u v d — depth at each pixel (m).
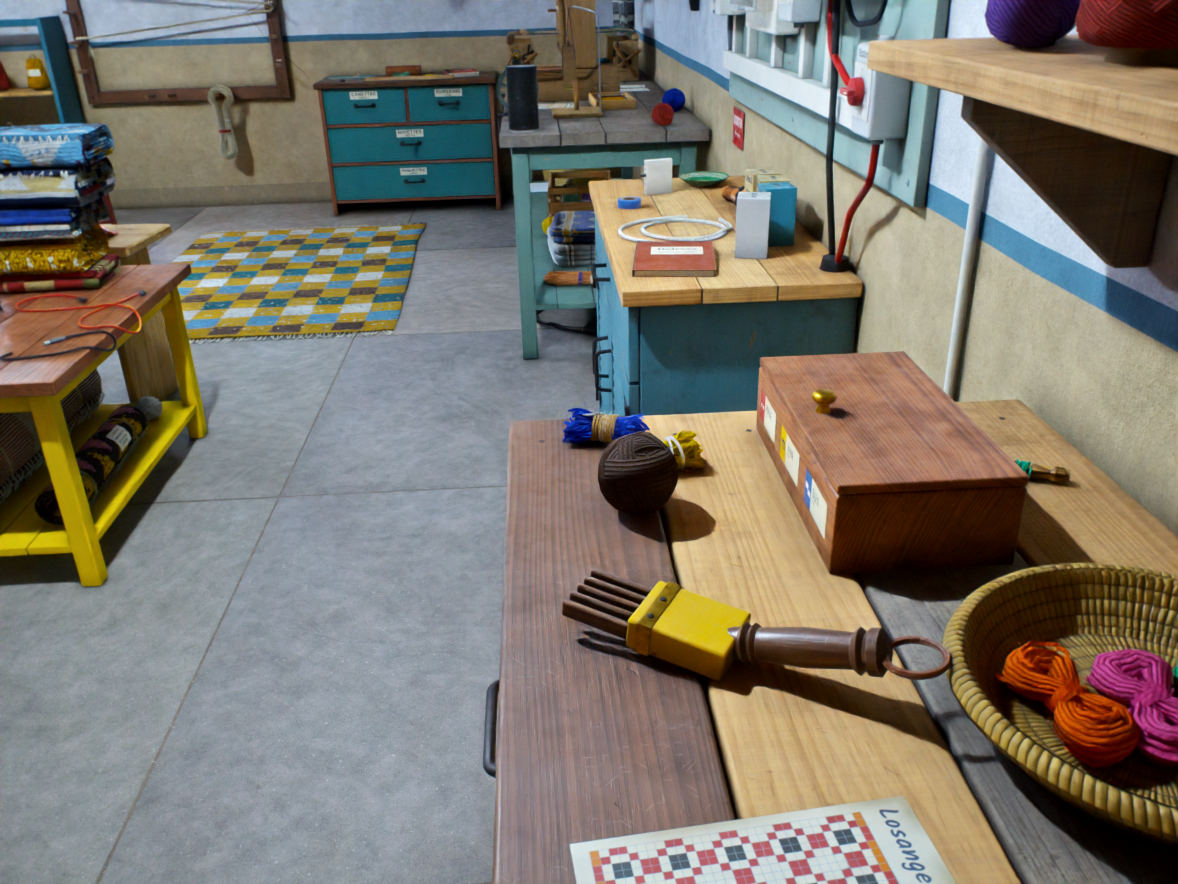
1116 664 0.682
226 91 5.720
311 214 5.815
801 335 1.811
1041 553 0.864
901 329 1.592
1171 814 0.538
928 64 0.832
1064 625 0.749
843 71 1.613
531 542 0.904
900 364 1.046
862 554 0.836
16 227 2.510
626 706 0.699
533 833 0.598
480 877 1.517
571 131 3.213
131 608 2.197
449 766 1.732
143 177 6.016
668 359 1.817
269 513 2.572
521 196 3.292
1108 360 1.013
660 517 0.943
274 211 5.917
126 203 6.076
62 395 2.151
